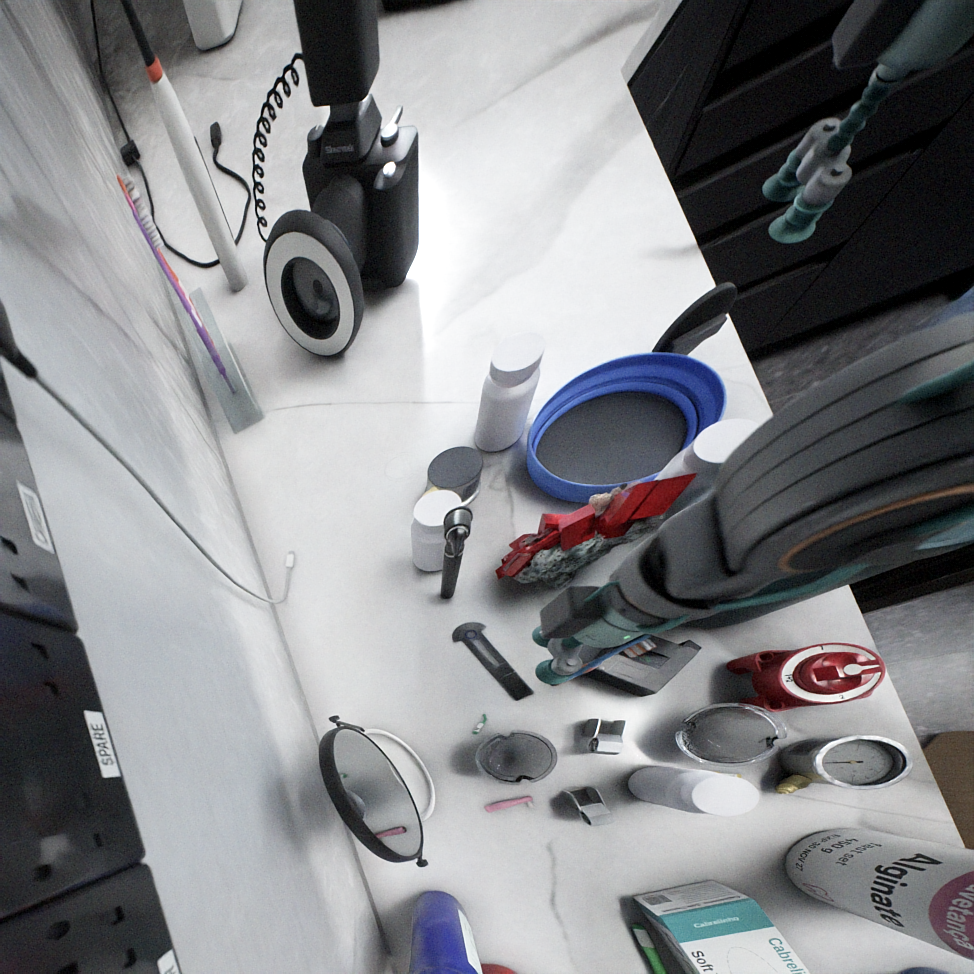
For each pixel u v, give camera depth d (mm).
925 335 101
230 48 488
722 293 309
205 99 500
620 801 392
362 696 463
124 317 343
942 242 830
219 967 180
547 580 398
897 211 755
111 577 201
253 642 379
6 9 324
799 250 792
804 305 913
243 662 336
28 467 161
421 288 432
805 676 305
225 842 219
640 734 385
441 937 333
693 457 295
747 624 359
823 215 738
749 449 133
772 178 261
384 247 393
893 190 720
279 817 299
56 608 150
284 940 244
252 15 479
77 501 196
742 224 746
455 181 419
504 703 420
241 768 267
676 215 366
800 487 118
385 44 436
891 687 333
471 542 424
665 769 349
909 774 331
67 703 140
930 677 1006
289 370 478
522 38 398
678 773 324
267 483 490
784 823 356
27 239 234
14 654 127
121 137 538
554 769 408
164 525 280
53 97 360
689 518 169
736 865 367
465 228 418
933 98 609
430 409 433
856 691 302
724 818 368
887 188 715
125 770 166
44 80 353
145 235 339
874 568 233
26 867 109
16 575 138
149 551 247
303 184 467
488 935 431
